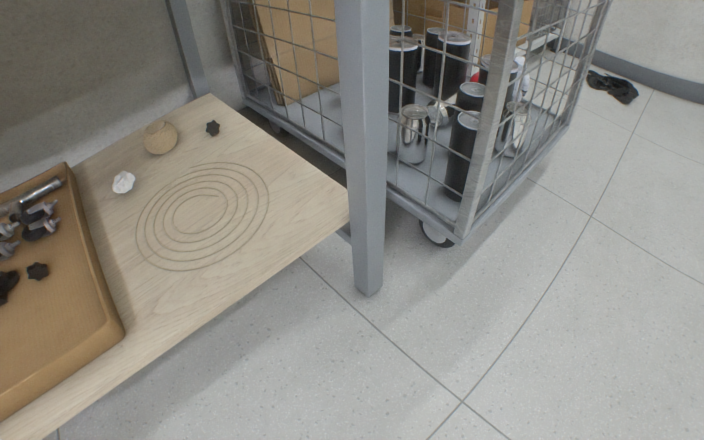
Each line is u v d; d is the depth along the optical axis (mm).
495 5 1323
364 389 557
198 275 472
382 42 339
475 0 889
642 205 817
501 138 719
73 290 444
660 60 1271
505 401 520
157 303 439
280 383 567
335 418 522
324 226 528
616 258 704
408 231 799
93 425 494
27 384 318
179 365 585
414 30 1190
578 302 638
